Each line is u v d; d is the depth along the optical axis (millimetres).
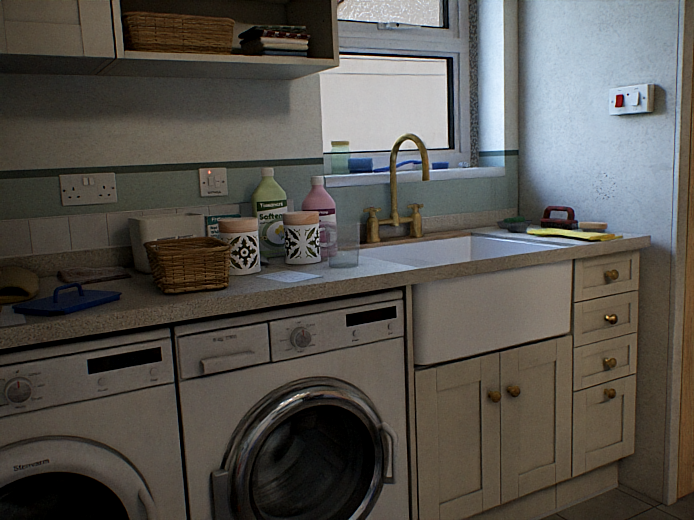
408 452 1785
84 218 1837
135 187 1902
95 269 1753
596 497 2273
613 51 2180
